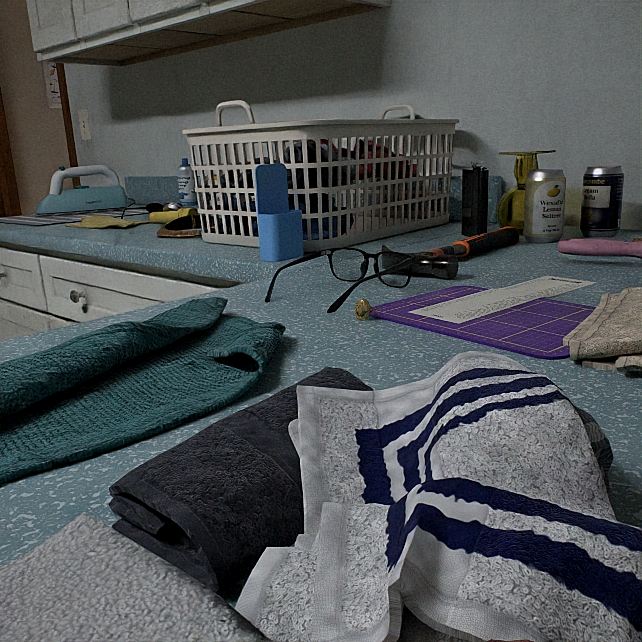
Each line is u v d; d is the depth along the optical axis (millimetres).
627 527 223
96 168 2052
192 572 277
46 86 3549
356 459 329
